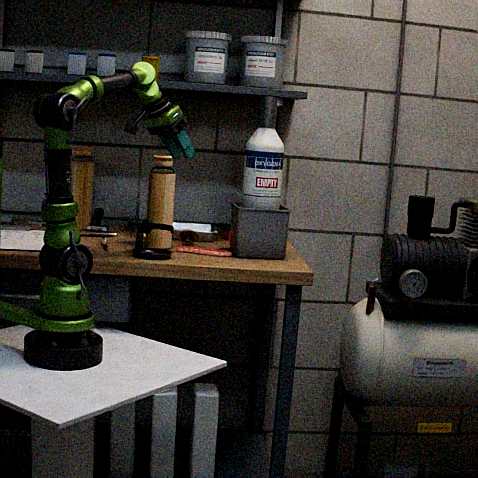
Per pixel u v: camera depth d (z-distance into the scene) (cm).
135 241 212.2
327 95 237.2
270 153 197.8
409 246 213.1
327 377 251.8
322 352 250.3
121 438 204.2
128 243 208.3
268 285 239.2
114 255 190.1
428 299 213.3
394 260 212.4
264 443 239.6
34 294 186.3
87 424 164.0
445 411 257.6
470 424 259.3
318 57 235.1
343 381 224.8
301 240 243.8
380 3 233.9
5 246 188.4
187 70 217.3
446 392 212.2
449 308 209.5
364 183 242.6
